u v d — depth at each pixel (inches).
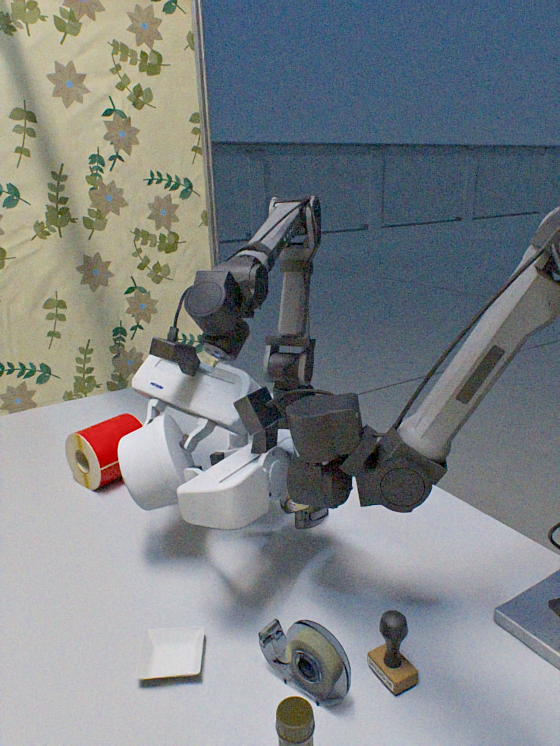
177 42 49.68
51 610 26.48
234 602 26.52
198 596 27.00
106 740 20.14
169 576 28.46
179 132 51.75
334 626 24.86
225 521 22.39
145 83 49.15
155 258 53.58
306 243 40.98
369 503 22.21
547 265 18.57
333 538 30.95
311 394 43.23
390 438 22.06
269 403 24.43
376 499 22.10
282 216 37.61
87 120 47.50
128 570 29.03
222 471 24.45
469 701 21.07
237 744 19.80
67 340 51.24
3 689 22.37
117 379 54.65
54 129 46.39
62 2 44.43
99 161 48.81
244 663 23.13
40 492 36.89
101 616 25.98
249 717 20.78
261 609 26.02
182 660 23.35
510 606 24.62
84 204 49.06
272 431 24.75
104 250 50.93
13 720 21.04
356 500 34.51
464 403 20.64
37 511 34.72
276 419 24.80
